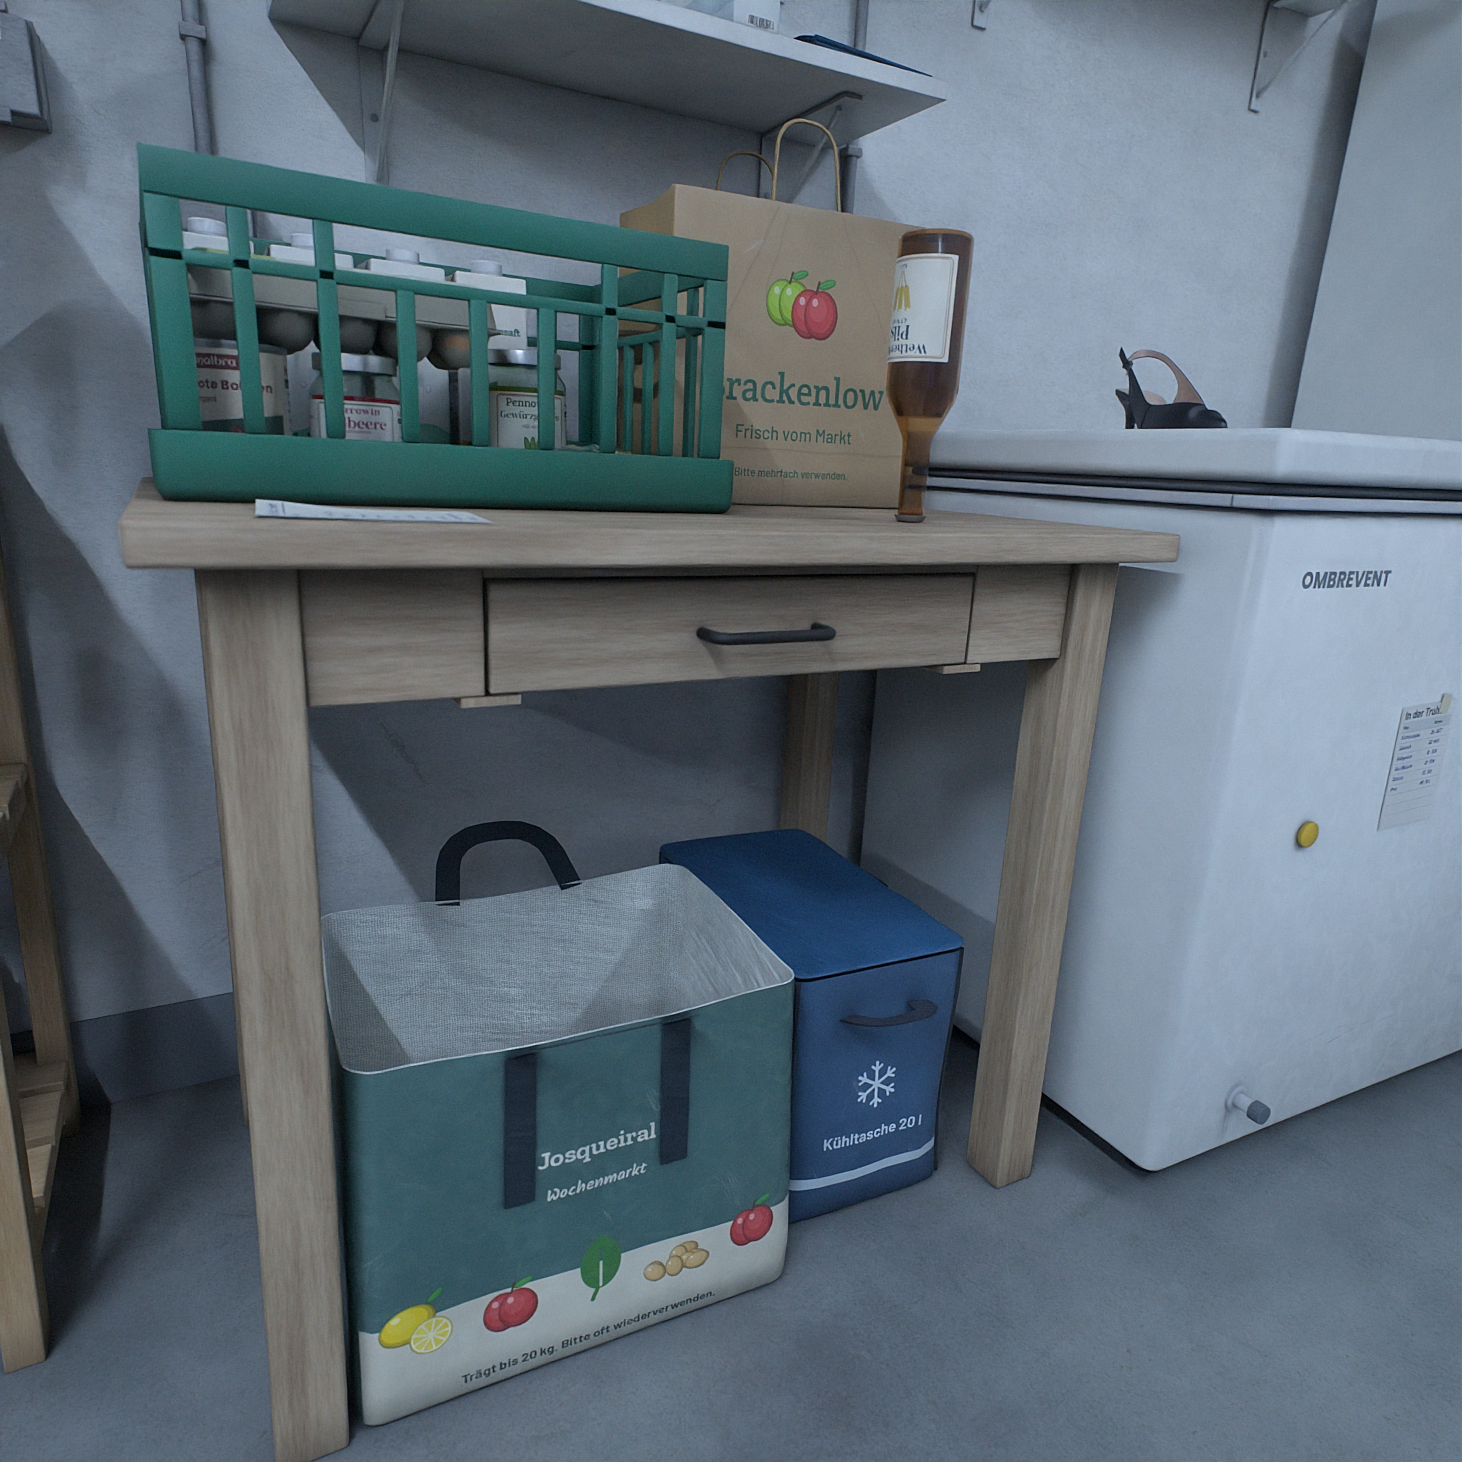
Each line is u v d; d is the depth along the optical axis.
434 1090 0.807
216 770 1.108
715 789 1.564
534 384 1.279
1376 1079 1.351
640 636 0.794
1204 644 1.030
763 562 0.780
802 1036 1.043
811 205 1.393
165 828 1.209
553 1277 0.902
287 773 0.688
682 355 1.092
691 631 0.814
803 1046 1.048
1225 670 1.012
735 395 1.130
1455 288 1.648
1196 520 1.028
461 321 0.881
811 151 1.374
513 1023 1.173
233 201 0.721
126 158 1.035
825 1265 1.060
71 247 1.032
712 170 1.317
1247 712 1.019
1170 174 1.677
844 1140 1.097
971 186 1.505
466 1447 0.854
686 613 0.808
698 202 1.057
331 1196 0.784
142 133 1.036
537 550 0.694
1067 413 1.705
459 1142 0.828
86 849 1.176
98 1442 0.849
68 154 1.014
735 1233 0.979
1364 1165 1.265
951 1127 1.290
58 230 1.024
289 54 1.077
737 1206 0.973
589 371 1.190
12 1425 0.861
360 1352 0.843
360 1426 0.869
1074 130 1.566
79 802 1.160
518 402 0.983
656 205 1.112
